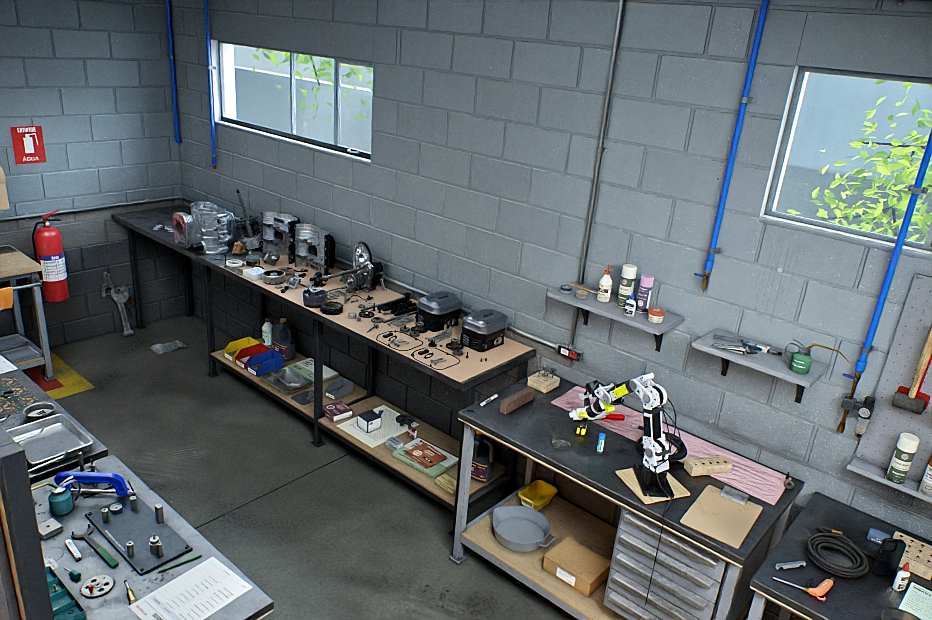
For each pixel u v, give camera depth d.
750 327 3.094
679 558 2.828
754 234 2.991
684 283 3.249
